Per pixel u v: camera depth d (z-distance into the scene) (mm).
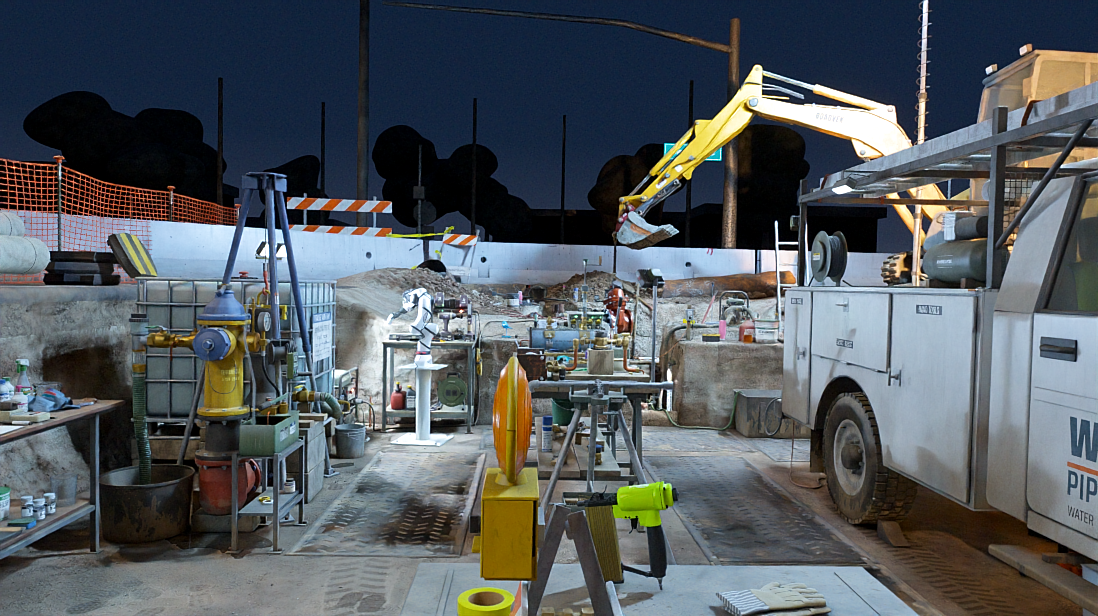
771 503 5056
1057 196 3054
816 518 4745
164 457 5368
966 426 3378
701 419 7739
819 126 9828
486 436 7063
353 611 3295
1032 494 2982
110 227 9434
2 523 3539
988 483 3263
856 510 4536
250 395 4941
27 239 5672
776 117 10138
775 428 7254
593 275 13436
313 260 11535
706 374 7755
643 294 13183
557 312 9595
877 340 4241
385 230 13724
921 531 4545
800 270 5690
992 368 3250
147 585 3532
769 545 4231
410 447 6561
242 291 5339
